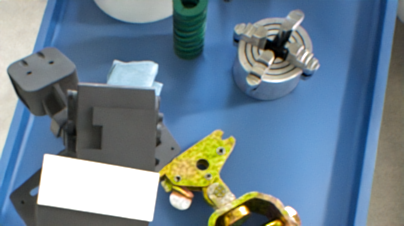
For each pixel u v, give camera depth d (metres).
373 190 1.217
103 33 0.526
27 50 1.468
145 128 0.222
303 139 0.465
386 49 0.450
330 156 0.457
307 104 0.473
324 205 0.448
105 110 0.219
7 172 0.488
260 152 0.469
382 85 0.443
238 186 0.465
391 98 1.263
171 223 0.466
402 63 1.279
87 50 0.524
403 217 1.191
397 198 1.203
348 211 0.440
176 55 0.506
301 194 0.454
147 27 0.519
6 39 1.489
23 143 0.509
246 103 0.482
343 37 0.483
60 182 0.216
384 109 1.259
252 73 0.437
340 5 0.491
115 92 0.222
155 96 0.226
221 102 0.487
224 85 0.490
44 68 0.318
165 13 0.509
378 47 0.458
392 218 1.194
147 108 0.225
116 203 0.220
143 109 0.225
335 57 0.479
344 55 0.478
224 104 0.486
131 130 0.221
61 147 0.503
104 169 0.219
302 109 0.472
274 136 0.470
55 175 0.215
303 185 0.455
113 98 0.222
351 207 0.437
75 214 0.218
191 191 0.471
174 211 0.469
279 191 0.457
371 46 0.474
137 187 0.222
